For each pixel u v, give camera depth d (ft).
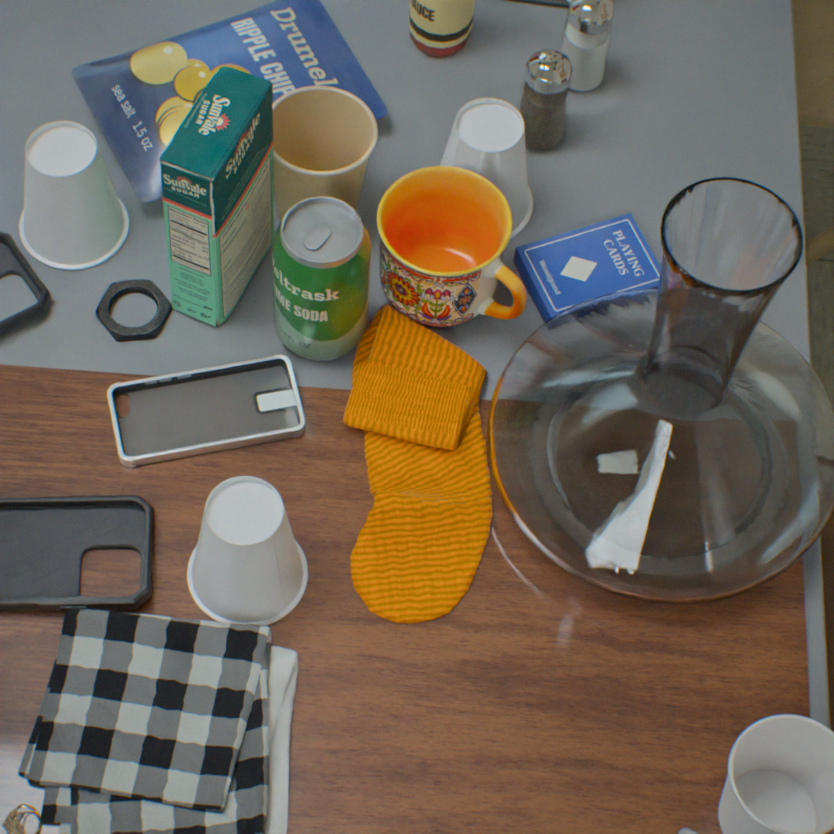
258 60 4.818
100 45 5.018
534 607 4.276
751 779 4.084
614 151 4.923
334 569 4.300
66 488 4.369
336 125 4.673
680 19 5.151
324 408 4.502
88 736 4.054
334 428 4.477
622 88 5.025
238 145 4.186
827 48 6.354
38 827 3.972
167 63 4.815
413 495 4.330
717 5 5.181
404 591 4.264
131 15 5.072
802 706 4.189
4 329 4.531
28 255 4.686
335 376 4.556
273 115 4.560
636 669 4.214
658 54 5.087
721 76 5.060
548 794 4.065
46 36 5.025
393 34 5.080
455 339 4.622
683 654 4.237
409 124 4.936
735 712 4.175
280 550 4.068
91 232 4.602
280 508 4.052
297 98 4.594
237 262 4.495
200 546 4.109
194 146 4.150
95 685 4.111
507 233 4.443
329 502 4.382
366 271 4.341
